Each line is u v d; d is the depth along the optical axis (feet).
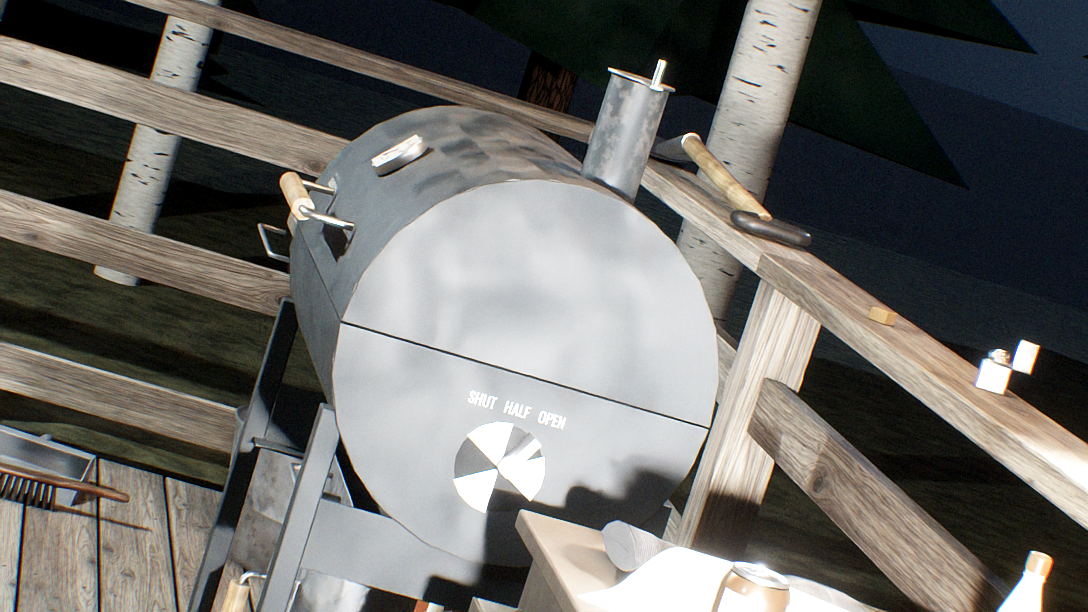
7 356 18.925
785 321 14.190
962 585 10.899
